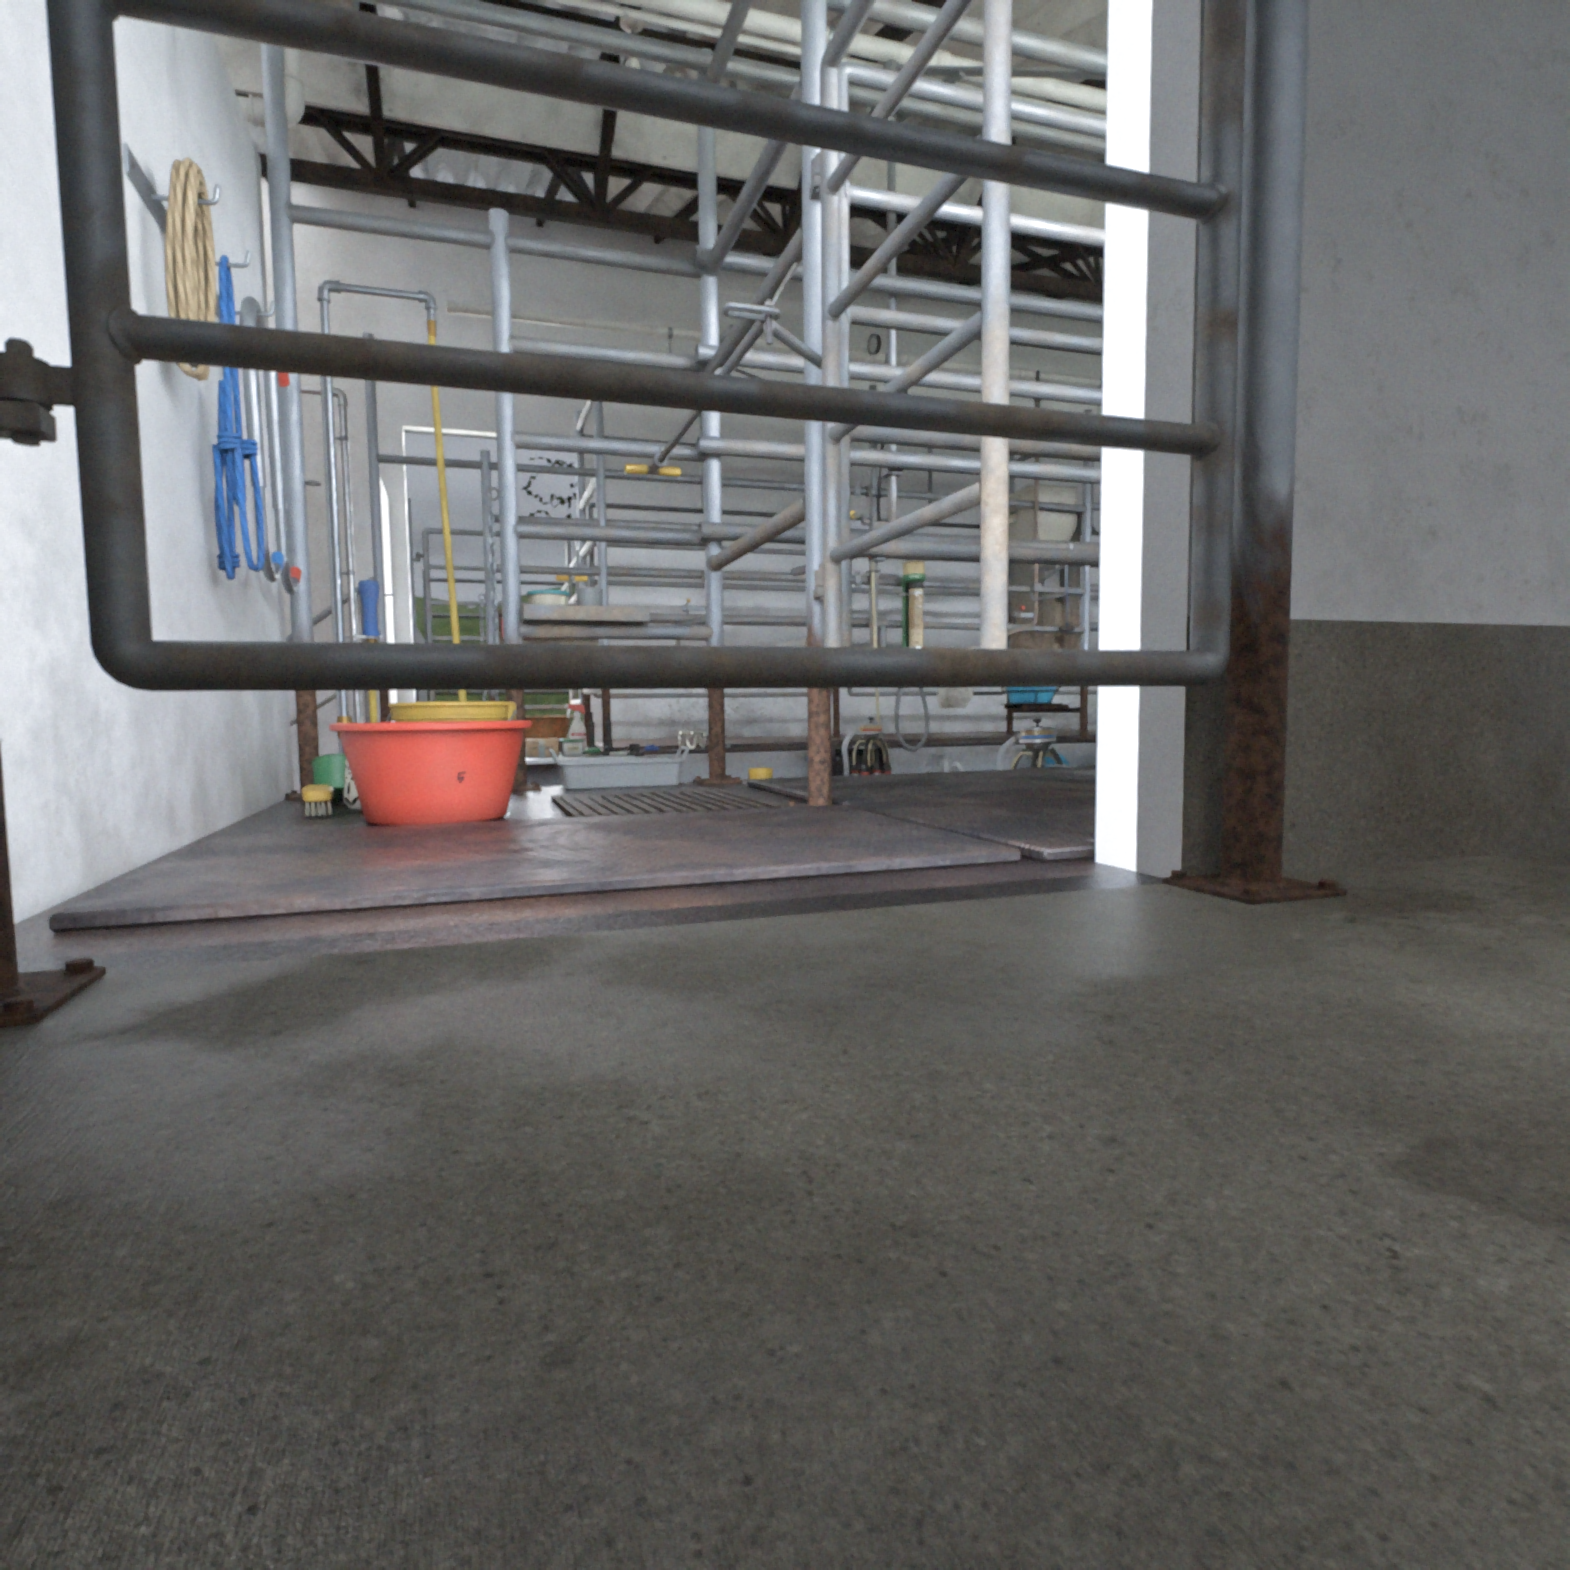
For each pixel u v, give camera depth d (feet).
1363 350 3.529
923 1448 0.821
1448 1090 1.563
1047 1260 1.097
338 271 18.213
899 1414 0.861
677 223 11.667
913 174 12.083
